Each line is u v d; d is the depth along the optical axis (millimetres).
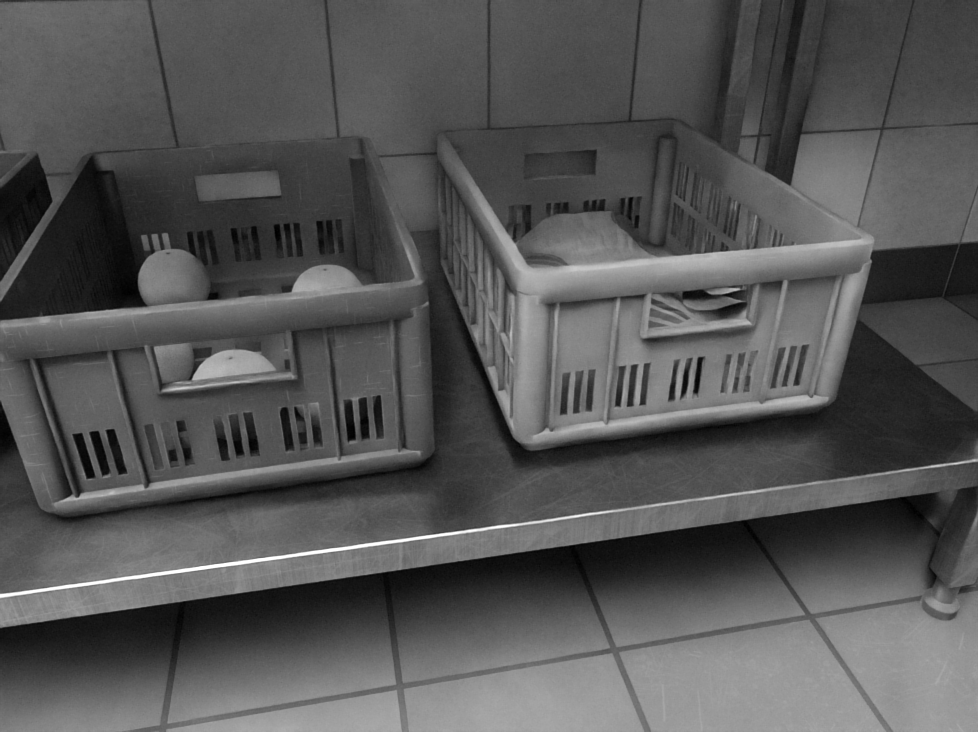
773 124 1136
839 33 1123
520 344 629
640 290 622
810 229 729
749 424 726
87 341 541
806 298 670
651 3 1052
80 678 726
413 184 1108
